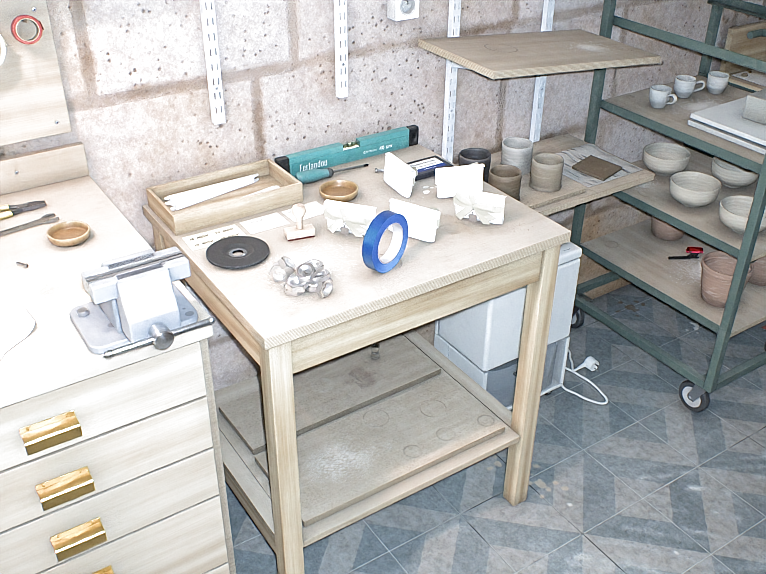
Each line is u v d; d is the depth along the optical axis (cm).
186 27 177.2
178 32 176.7
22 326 129.0
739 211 236.1
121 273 120.8
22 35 158.3
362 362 229.8
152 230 194.2
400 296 160.1
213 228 179.5
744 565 205.7
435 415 211.8
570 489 226.2
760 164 209.1
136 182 186.6
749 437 244.2
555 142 248.2
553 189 217.5
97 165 179.9
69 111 171.7
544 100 246.0
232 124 193.4
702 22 269.8
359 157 210.0
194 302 137.4
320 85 201.7
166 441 141.6
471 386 224.4
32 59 161.1
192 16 176.8
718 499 223.8
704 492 225.8
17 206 163.4
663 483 228.5
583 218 266.6
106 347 125.0
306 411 212.5
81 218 161.4
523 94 240.0
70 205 165.9
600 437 243.5
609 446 240.4
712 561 206.6
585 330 288.5
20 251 150.6
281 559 180.2
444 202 191.0
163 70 178.7
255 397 216.9
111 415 133.1
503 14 223.2
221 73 186.3
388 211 161.7
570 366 271.5
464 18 216.7
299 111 201.6
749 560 206.9
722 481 229.3
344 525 185.2
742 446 241.0
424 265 167.6
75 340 128.3
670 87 242.1
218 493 153.9
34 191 170.9
